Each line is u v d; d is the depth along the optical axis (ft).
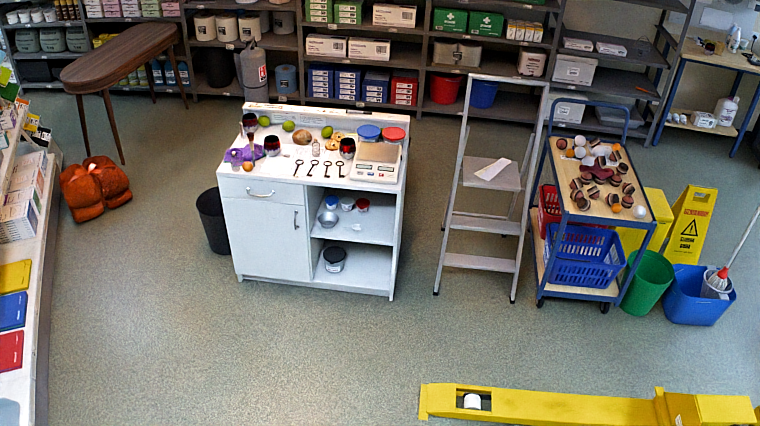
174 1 13.819
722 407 6.696
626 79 14.348
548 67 13.528
